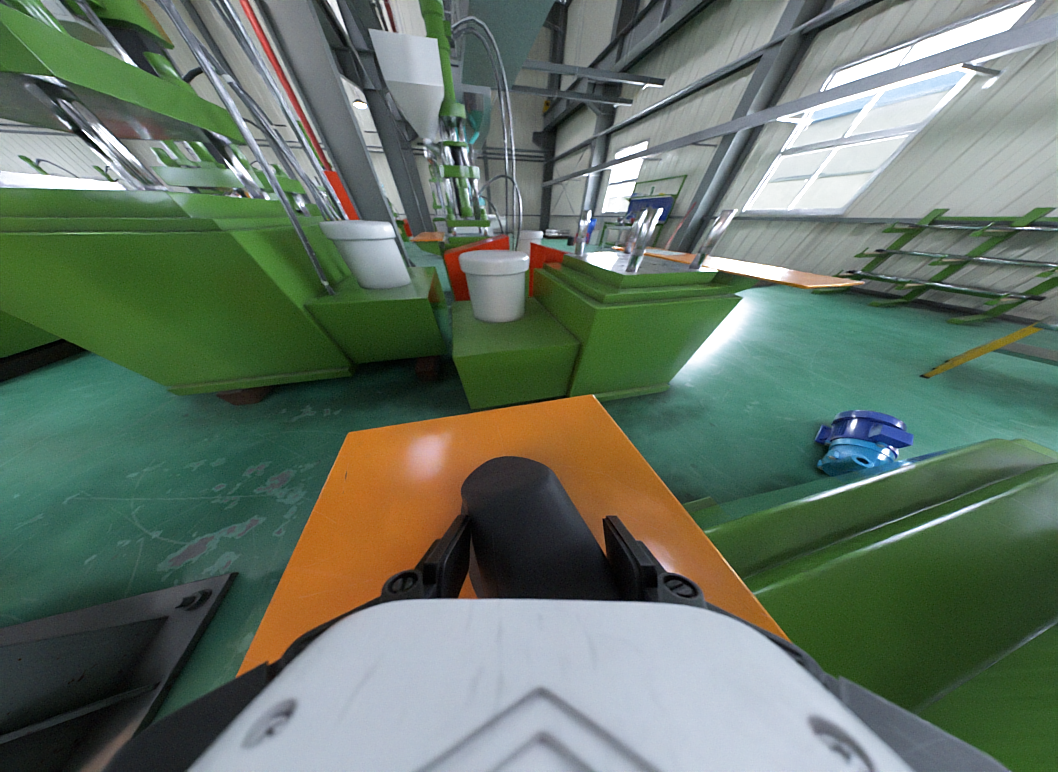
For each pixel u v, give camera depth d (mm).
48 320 765
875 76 2302
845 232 3042
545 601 53
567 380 1067
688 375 1416
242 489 814
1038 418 1132
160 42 1375
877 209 2781
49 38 509
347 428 1048
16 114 708
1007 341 1170
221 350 976
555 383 1064
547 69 3744
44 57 497
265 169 718
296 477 852
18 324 1344
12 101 624
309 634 60
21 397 1206
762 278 745
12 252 630
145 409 1139
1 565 635
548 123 8772
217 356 993
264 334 963
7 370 1333
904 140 2527
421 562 89
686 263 984
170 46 1408
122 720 432
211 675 487
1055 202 1956
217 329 906
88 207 653
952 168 2327
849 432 909
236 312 873
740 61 3563
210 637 530
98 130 598
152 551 664
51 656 404
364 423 1074
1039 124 1959
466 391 960
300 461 907
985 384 1361
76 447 953
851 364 1536
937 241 2474
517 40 2202
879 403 1215
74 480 837
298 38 2251
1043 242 2028
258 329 941
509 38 2178
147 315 816
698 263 827
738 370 1466
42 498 784
